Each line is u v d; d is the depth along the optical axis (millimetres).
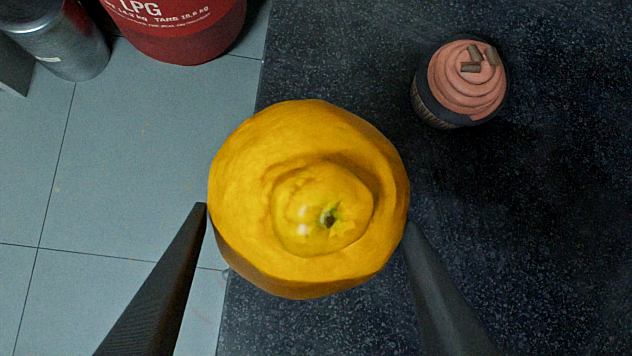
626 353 336
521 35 366
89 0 1195
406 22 358
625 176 357
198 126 1175
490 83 295
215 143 1173
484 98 299
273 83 339
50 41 954
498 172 347
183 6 858
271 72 340
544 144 354
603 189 353
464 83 294
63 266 1090
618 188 355
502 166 348
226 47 1111
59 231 1101
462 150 346
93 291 1089
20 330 1060
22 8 901
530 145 353
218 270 1126
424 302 139
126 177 1136
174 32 941
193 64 1190
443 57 303
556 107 360
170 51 1025
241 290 314
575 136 358
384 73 349
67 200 1114
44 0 908
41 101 1143
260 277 143
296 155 132
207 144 1170
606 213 351
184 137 1167
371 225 134
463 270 332
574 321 335
